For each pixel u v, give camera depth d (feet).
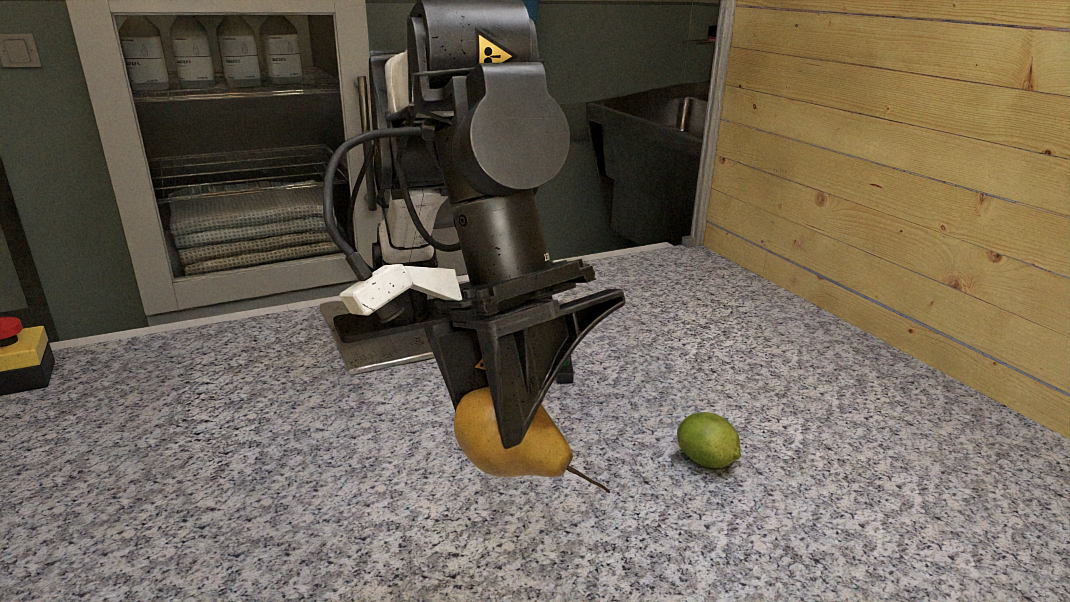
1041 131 2.501
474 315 1.398
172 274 5.565
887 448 2.515
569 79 8.510
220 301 5.819
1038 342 2.636
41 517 2.100
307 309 3.421
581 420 2.626
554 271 1.454
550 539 2.070
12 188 6.308
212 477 2.283
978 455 2.491
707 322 3.400
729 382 2.899
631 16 8.562
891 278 3.172
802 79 3.439
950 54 2.752
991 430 2.633
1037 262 2.590
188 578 1.905
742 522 2.154
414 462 2.378
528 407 1.418
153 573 1.918
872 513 2.205
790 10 3.434
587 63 8.538
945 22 2.748
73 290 6.877
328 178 1.395
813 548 2.063
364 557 1.988
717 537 2.094
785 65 3.522
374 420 2.593
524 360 1.381
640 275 3.913
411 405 2.689
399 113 1.672
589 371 2.952
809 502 2.244
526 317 1.339
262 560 1.969
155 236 5.381
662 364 3.020
